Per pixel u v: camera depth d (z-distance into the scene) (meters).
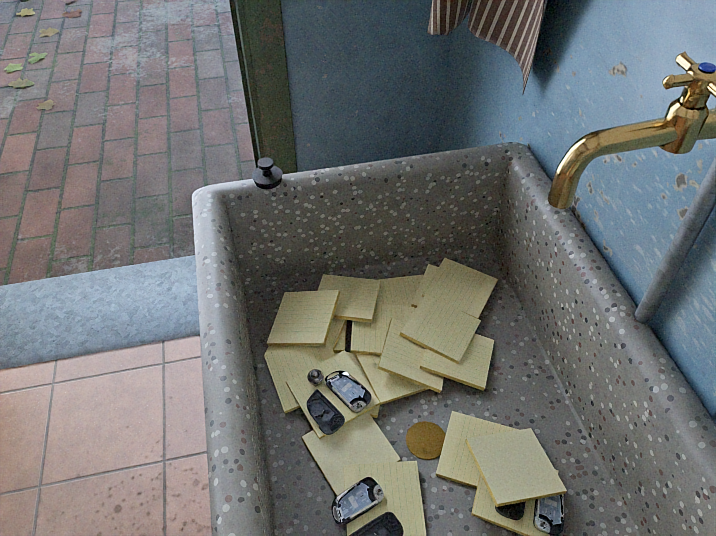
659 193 0.729
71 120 2.586
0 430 1.623
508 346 1.004
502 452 0.849
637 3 0.711
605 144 0.532
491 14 0.979
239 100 2.682
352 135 1.457
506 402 0.934
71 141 2.486
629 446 0.788
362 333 0.992
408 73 1.369
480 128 1.249
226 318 0.782
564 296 0.896
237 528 0.604
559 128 0.935
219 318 0.781
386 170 0.985
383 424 0.911
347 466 0.849
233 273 0.853
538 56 0.963
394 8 1.254
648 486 0.760
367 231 1.058
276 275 1.087
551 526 0.799
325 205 0.994
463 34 1.256
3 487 1.519
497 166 1.015
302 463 0.871
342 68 1.325
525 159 0.997
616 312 0.788
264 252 1.040
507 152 1.013
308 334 0.965
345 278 1.074
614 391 0.802
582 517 0.817
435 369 0.941
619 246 0.829
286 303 1.027
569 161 0.545
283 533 0.806
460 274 1.088
